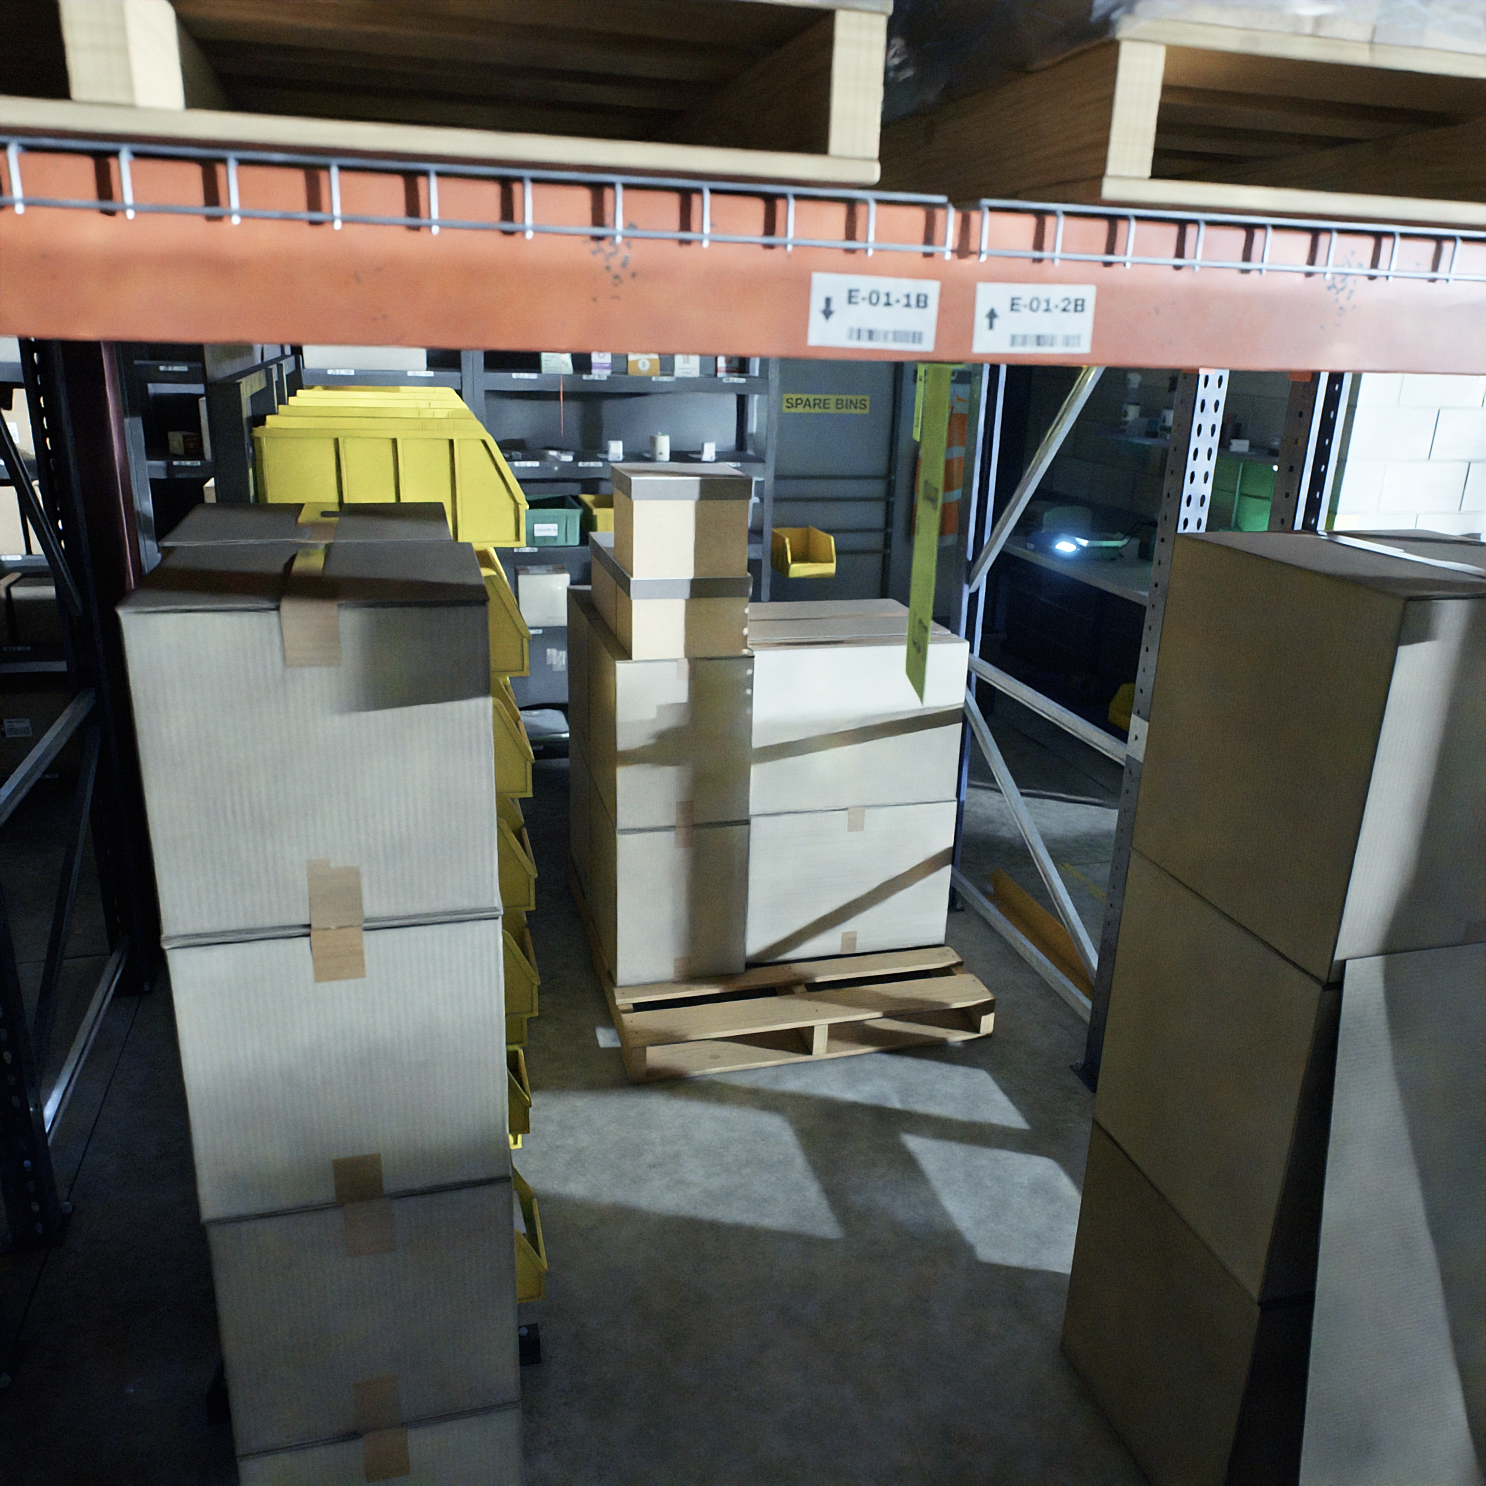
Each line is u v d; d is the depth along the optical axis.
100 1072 3.108
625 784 3.161
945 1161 2.881
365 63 1.101
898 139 1.298
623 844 3.210
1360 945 1.603
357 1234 1.306
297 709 1.112
